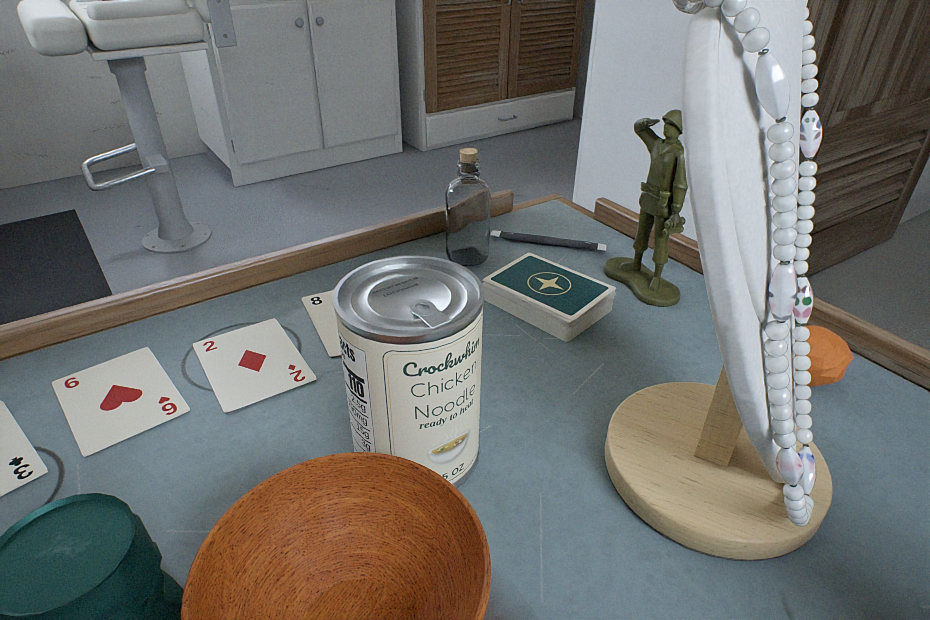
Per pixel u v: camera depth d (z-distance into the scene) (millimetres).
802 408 315
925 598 289
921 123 1841
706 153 180
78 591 223
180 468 351
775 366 235
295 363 429
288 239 2141
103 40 1576
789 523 303
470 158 500
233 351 440
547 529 319
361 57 2545
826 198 1739
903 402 403
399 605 275
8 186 2497
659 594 289
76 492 336
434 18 2593
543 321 462
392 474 291
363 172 2674
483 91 2910
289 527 285
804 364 314
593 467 354
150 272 1944
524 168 2731
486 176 2647
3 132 2404
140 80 1823
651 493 317
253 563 270
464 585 259
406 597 276
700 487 321
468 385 307
